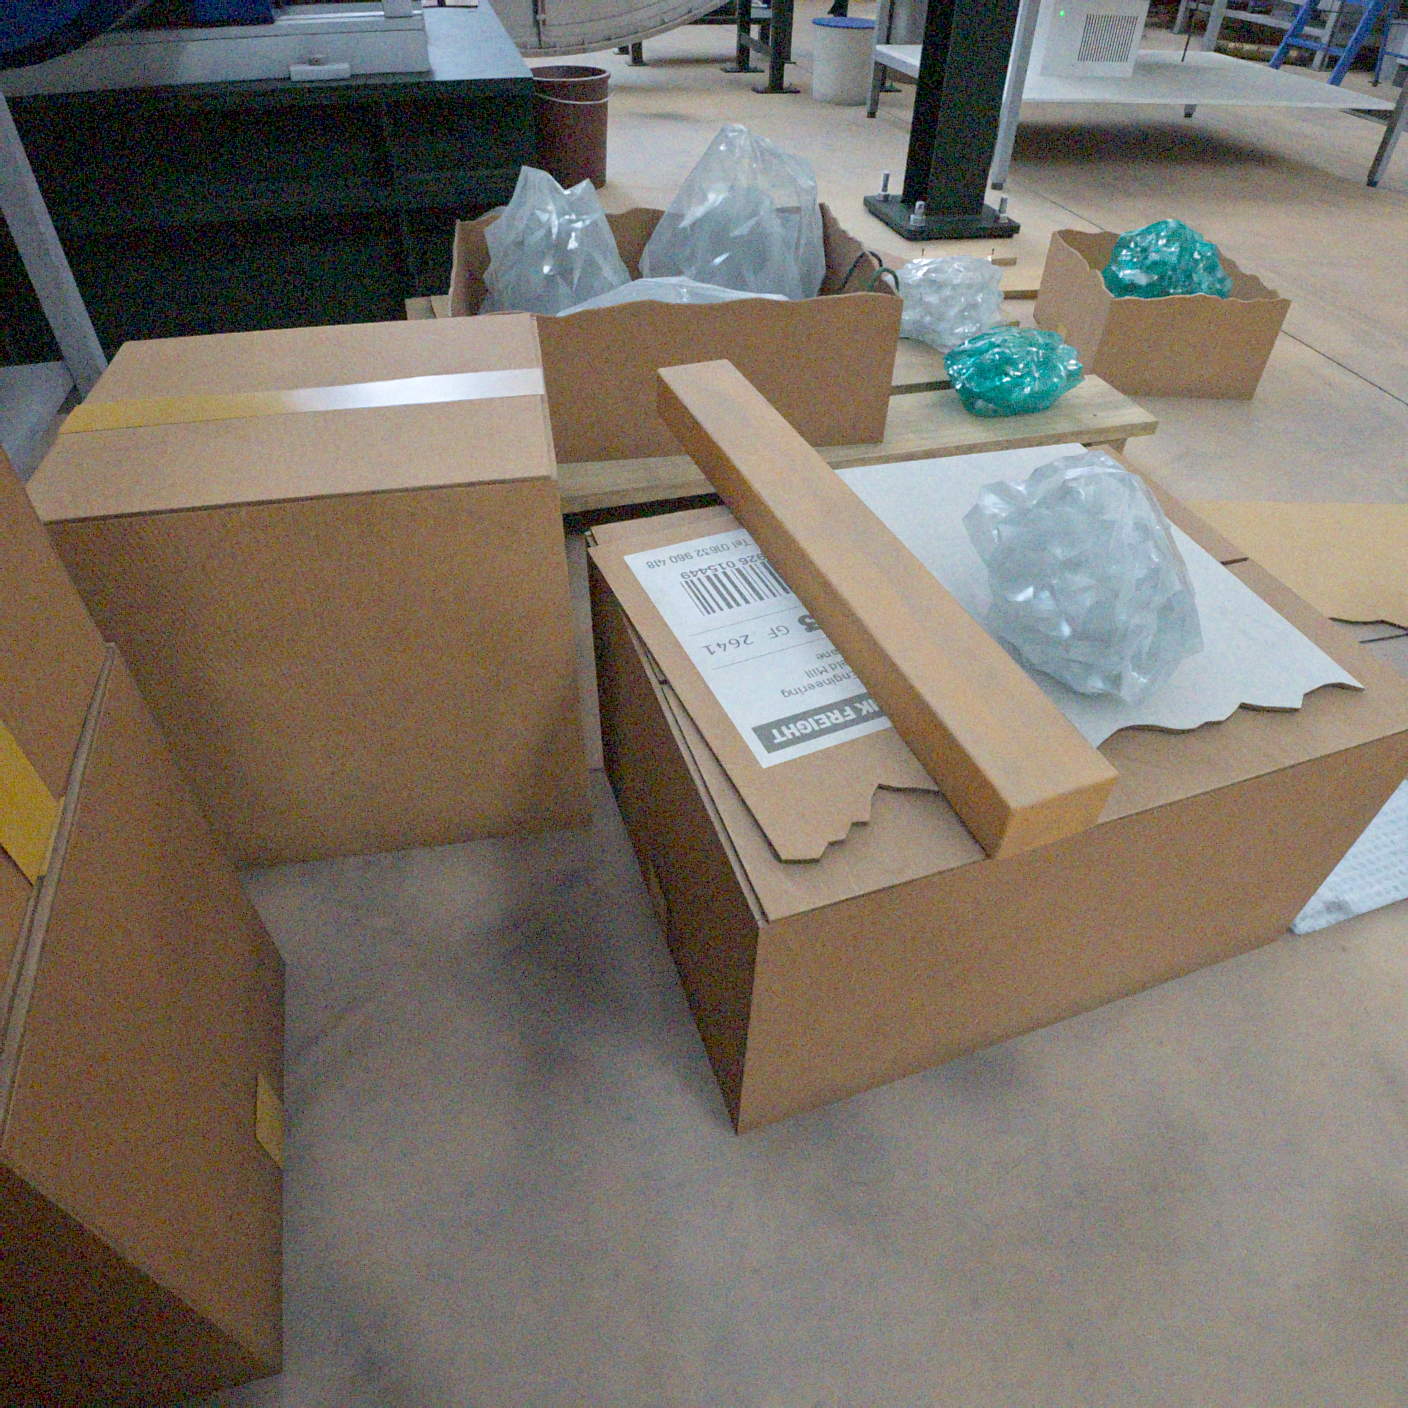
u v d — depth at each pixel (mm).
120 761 503
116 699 513
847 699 587
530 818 849
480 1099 679
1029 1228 620
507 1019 726
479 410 691
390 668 707
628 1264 600
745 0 3788
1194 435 1490
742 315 1058
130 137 1423
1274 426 1526
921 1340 570
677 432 821
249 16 1359
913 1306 584
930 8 2052
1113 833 543
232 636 661
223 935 621
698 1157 652
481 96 1510
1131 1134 667
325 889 812
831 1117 675
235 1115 570
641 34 3440
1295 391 1634
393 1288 585
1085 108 3585
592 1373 554
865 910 503
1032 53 2763
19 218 970
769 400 1137
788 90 3614
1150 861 592
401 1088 683
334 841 821
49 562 459
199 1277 464
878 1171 647
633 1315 578
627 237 1308
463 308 1175
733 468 717
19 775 398
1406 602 1156
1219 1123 673
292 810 786
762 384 1122
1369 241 2372
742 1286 592
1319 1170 648
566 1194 632
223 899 636
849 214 2359
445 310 1467
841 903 489
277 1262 584
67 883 415
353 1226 612
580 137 2366
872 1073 670
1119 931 654
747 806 526
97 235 1500
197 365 746
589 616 1104
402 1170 640
